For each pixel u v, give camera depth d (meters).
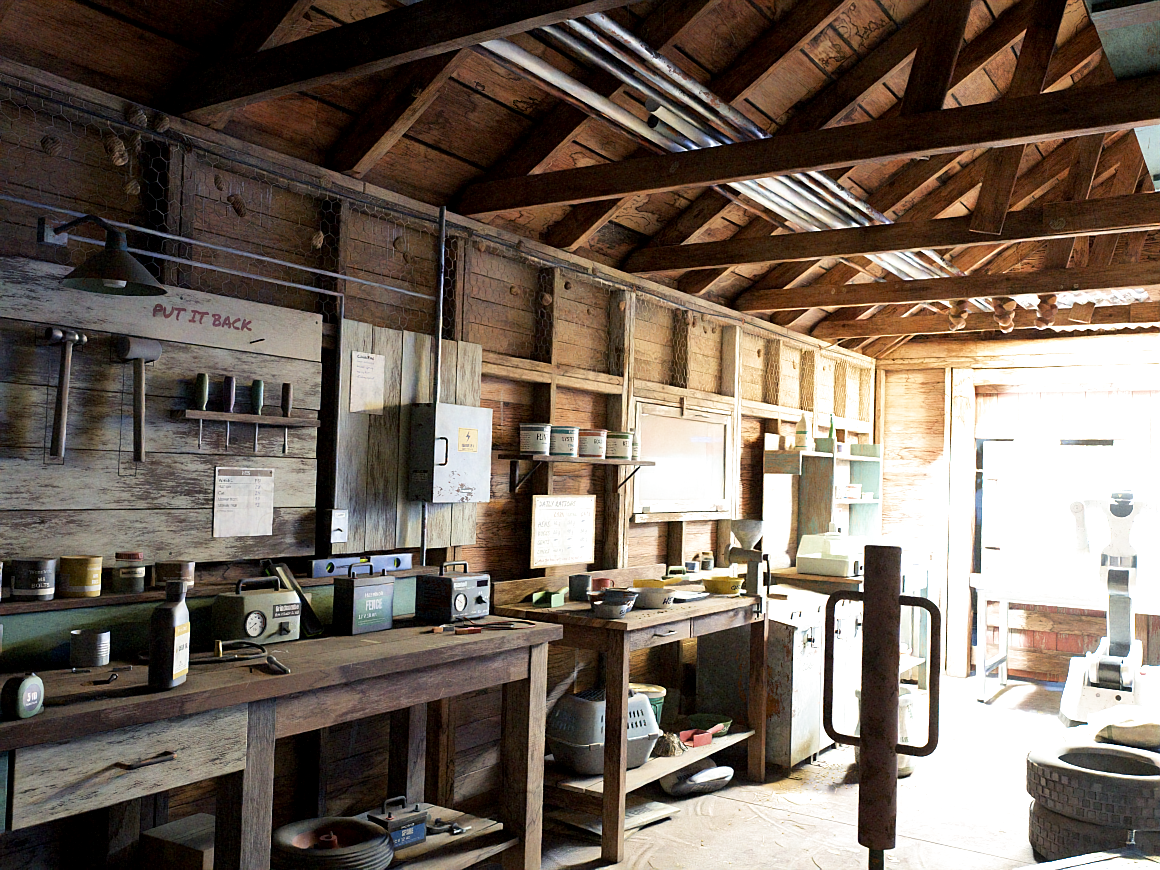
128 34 2.705
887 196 5.542
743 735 4.694
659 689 4.630
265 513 3.118
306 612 2.944
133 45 2.740
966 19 2.979
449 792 3.864
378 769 3.681
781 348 6.453
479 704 4.151
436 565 3.863
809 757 5.111
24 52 2.594
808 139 3.157
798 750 4.915
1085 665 5.830
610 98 3.639
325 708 2.548
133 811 2.661
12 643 2.376
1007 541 7.345
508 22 2.239
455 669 2.955
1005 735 5.834
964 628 7.535
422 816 3.164
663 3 3.520
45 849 2.678
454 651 2.890
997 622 7.534
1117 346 7.052
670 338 5.446
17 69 2.510
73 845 2.741
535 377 4.298
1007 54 4.945
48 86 2.574
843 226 4.416
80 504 2.635
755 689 4.807
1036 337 7.438
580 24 2.502
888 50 4.324
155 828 2.732
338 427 3.336
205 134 2.953
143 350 2.717
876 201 5.573
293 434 3.208
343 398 3.380
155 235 2.877
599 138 4.042
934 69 3.012
